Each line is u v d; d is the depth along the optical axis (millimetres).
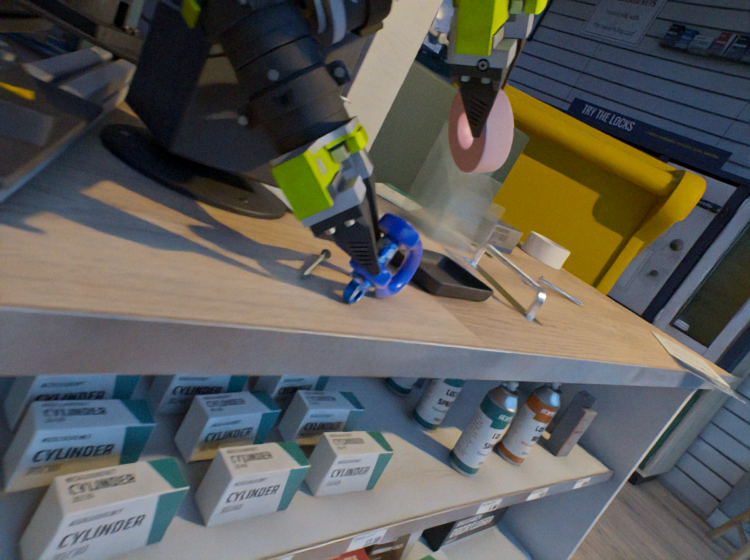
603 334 813
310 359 348
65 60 480
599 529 2259
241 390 708
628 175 1686
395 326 417
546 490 966
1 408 569
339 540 615
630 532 2372
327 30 371
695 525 2779
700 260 2718
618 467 1164
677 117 3273
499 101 431
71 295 255
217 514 550
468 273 646
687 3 3370
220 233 412
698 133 3183
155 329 270
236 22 329
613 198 1814
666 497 2898
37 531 452
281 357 331
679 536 2581
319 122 353
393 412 922
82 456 521
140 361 275
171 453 612
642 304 2852
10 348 236
